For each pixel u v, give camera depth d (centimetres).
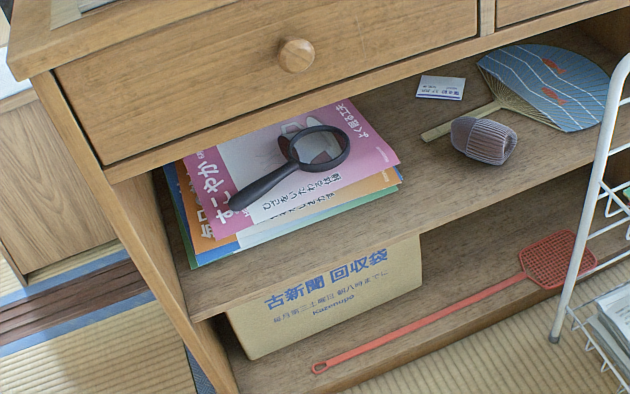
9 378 116.4
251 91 56.3
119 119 53.1
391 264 100.0
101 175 56.1
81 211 127.2
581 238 82.5
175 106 54.4
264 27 52.3
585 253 106.5
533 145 88.1
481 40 61.6
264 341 100.5
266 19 51.8
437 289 107.3
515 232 113.0
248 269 80.7
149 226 73.4
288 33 53.5
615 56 100.1
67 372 115.6
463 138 85.0
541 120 91.5
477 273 108.2
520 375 100.7
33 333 123.7
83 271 133.9
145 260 65.5
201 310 77.3
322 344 103.4
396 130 95.1
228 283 79.6
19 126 110.5
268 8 51.2
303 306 98.2
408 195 85.2
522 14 61.2
